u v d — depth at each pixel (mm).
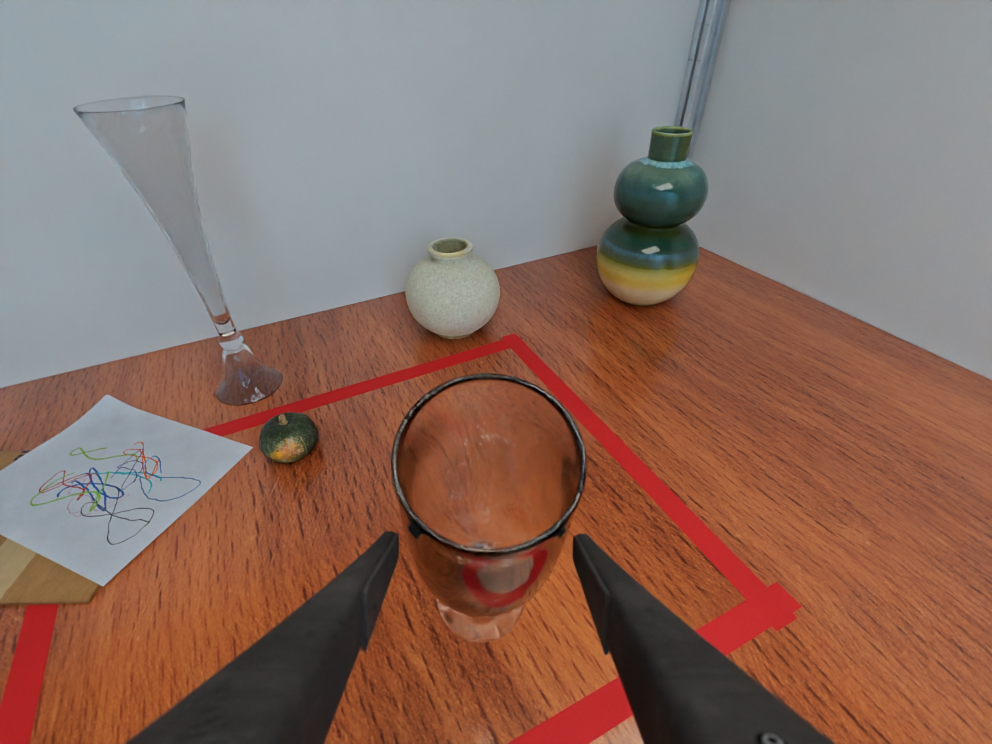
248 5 643
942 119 694
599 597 112
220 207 760
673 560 508
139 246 741
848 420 669
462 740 388
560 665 430
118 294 765
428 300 764
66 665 439
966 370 751
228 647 448
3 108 596
